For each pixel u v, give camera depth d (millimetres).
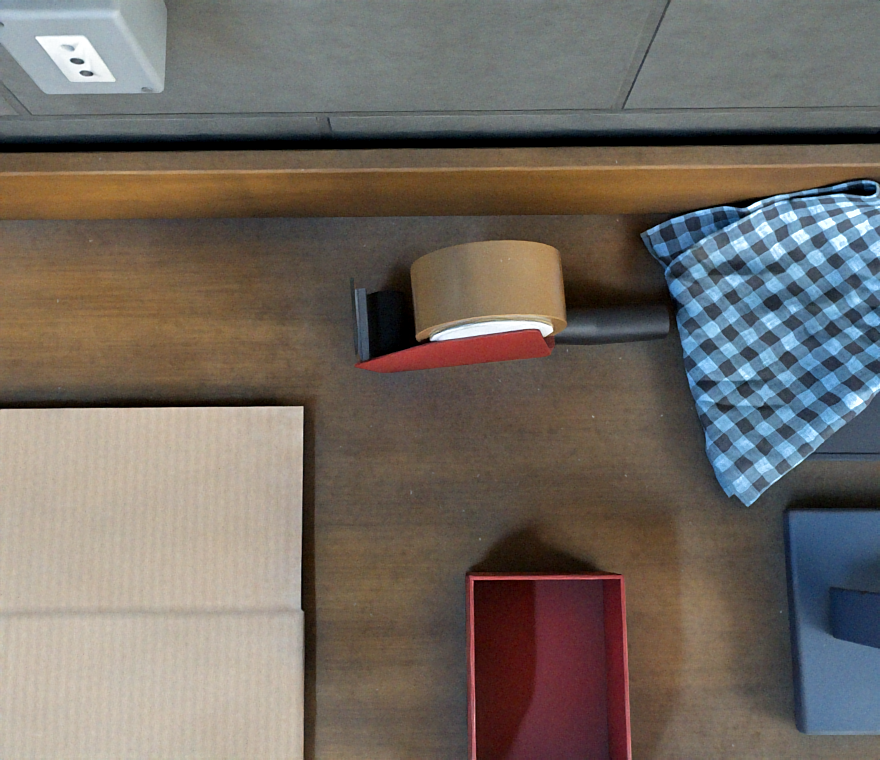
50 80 510
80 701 715
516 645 728
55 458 744
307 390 764
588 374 764
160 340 771
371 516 748
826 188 721
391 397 763
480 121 685
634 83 630
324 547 745
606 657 721
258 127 693
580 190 728
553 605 732
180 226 786
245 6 536
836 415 735
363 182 708
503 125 692
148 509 737
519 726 719
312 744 722
